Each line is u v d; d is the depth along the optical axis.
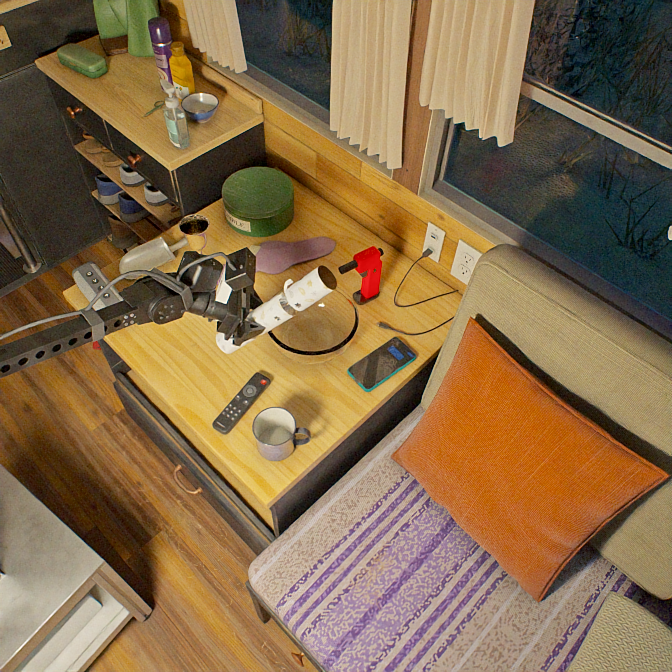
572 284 1.084
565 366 1.073
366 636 1.160
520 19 0.931
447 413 1.179
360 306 1.460
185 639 1.561
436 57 1.109
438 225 1.411
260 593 1.234
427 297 1.483
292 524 1.310
